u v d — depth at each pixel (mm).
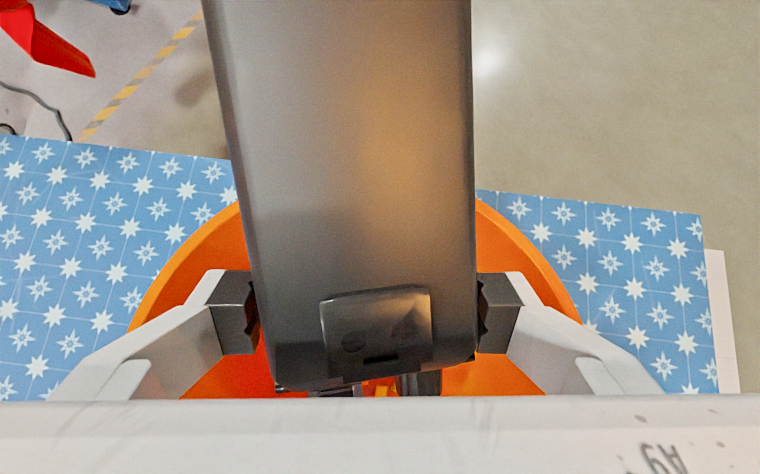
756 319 1255
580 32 1549
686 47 1535
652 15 1575
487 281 94
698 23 1567
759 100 1474
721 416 52
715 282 472
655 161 1401
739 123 1447
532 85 1481
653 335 452
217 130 1415
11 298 455
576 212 491
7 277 461
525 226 485
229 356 277
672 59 1519
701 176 1387
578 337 75
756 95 1480
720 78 1498
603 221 488
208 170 501
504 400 54
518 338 88
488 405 52
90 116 1424
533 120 1440
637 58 1519
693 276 471
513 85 1480
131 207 486
